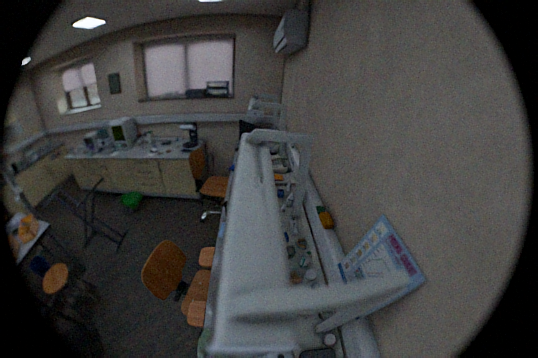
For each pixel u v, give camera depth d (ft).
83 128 7.217
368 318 1.301
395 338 0.874
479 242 0.502
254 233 1.216
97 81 6.141
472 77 0.520
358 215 1.853
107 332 2.693
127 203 7.290
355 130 1.967
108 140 7.461
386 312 1.094
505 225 0.367
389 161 1.382
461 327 0.416
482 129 0.521
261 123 8.445
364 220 1.725
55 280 2.278
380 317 1.144
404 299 0.951
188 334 3.452
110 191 7.720
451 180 0.750
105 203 7.274
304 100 4.152
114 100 6.907
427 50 0.798
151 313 3.701
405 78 1.087
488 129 0.483
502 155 0.411
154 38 5.788
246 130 7.737
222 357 1.692
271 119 8.163
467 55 0.508
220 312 0.710
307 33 3.575
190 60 7.076
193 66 7.261
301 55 4.273
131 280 4.428
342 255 2.054
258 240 1.170
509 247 0.319
